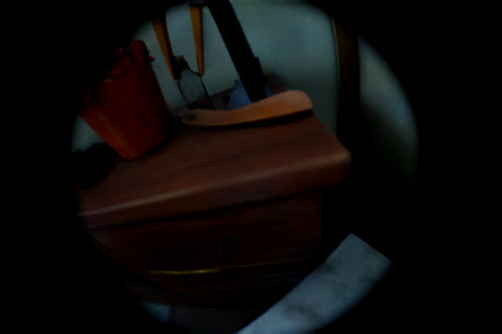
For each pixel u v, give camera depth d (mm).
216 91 436
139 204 137
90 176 208
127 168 212
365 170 490
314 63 383
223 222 176
